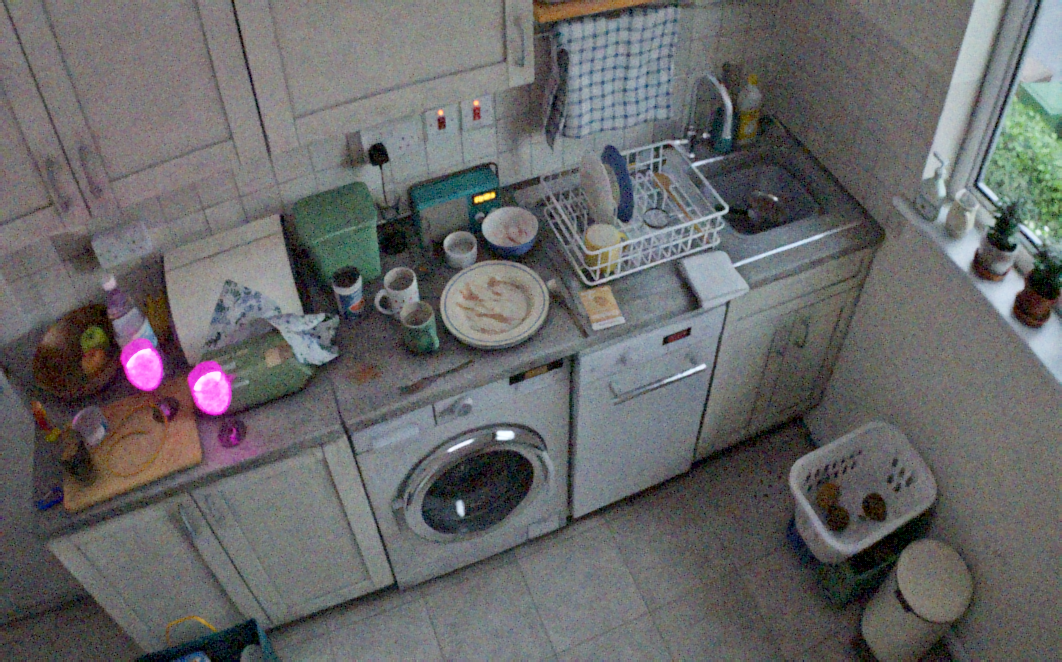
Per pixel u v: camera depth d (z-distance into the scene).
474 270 1.957
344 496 1.911
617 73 2.041
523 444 2.059
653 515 2.591
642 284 1.962
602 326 1.871
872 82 1.964
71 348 1.828
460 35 1.514
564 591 2.428
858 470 2.324
